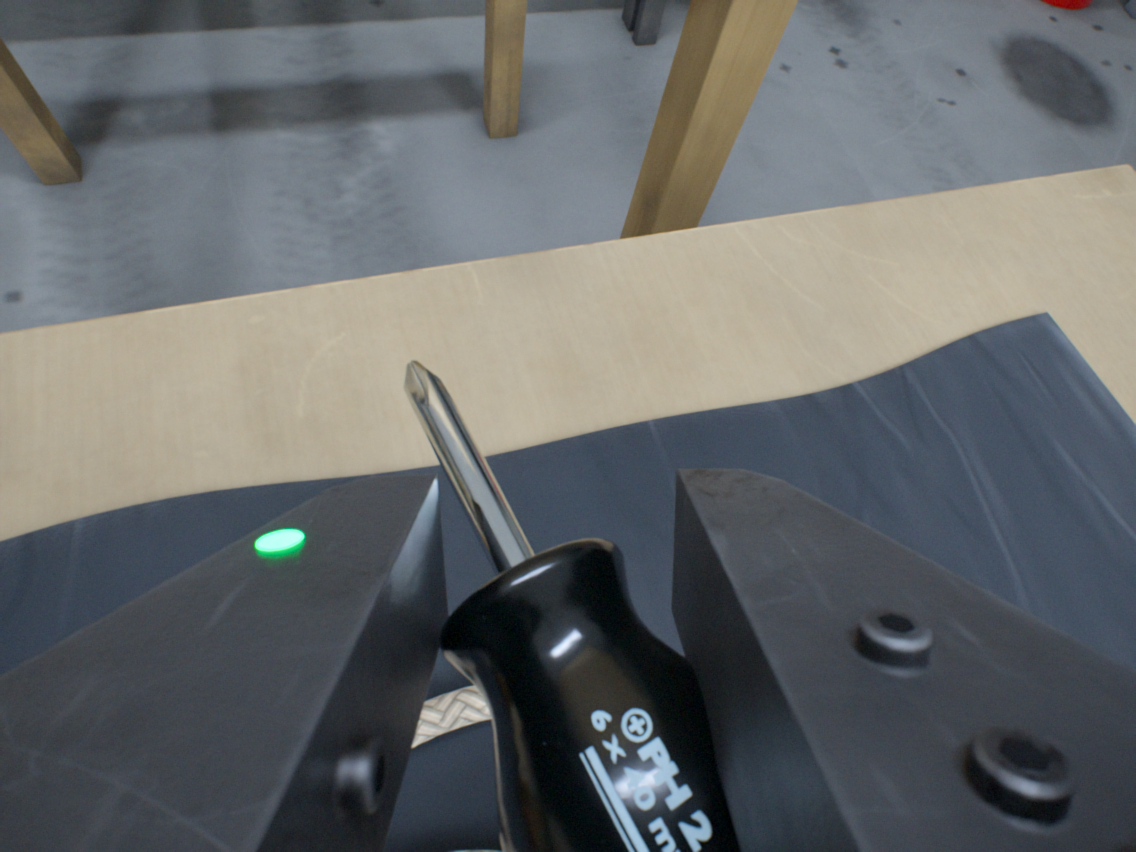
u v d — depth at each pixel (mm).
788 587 68
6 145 878
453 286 218
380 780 57
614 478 195
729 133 457
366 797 54
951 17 1364
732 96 427
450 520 183
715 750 78
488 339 211
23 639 155
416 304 212
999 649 59
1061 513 214
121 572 164
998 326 245
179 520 172
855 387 223
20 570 161
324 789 51
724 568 72
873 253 254
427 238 918
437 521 100
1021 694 53
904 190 1113
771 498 91
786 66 1207
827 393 220
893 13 1337
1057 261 268
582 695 83
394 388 199
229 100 970
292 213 901
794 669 56
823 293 241
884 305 243
